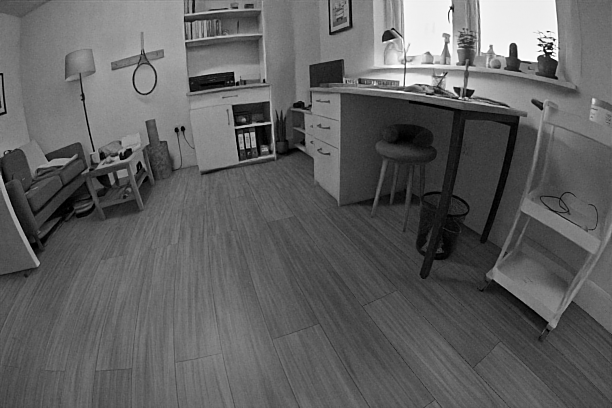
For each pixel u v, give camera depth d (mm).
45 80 1314
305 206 1594
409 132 1251
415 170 1669
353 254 1149
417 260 1078
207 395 546
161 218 1498
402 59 1509
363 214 1479
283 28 2242
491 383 496
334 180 1560
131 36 1639
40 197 1065
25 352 413
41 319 607
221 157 2217
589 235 408
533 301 615
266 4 2043
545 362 476
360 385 589
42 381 356
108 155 1665
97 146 1946
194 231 1355
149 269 1043
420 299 870
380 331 761
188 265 1086
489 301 797
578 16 356
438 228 836
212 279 1009
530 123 807
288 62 2447
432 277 970
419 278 974
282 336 762
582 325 521
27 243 842
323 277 1020
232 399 545
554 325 524
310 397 563
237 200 1704
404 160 1110
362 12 1664
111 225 1415
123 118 1976
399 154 1108
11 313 537
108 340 646
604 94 403
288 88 2586
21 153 948
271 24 2175
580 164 605
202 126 2019
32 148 1302
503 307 753
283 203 1641
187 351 679
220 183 2006
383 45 1714
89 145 1895
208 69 2154
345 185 1527
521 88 793
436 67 1195
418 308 832
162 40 1811
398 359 654
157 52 1834
